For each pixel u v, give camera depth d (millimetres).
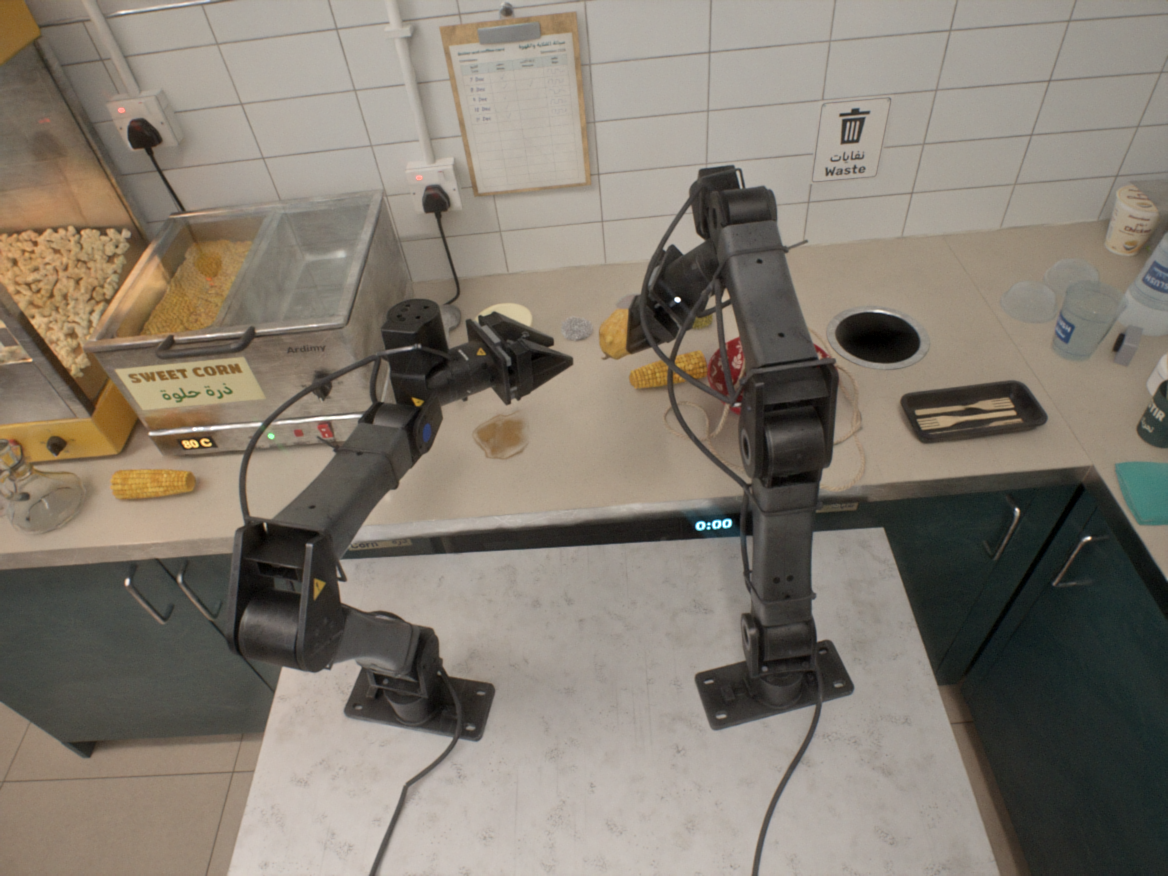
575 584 1090
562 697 974
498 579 1107
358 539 1147
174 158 1339
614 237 1491
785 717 929
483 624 1058
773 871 813
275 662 648
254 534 662
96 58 1209
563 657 1013
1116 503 1032
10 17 1071
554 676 995
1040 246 1452
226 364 1099
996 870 792
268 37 1199
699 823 854
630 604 1059
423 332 825
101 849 1679
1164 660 1001
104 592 1292
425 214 1440
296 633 635
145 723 1688
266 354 1089
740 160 1382
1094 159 1396
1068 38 1236
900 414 1181
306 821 893
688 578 1080
